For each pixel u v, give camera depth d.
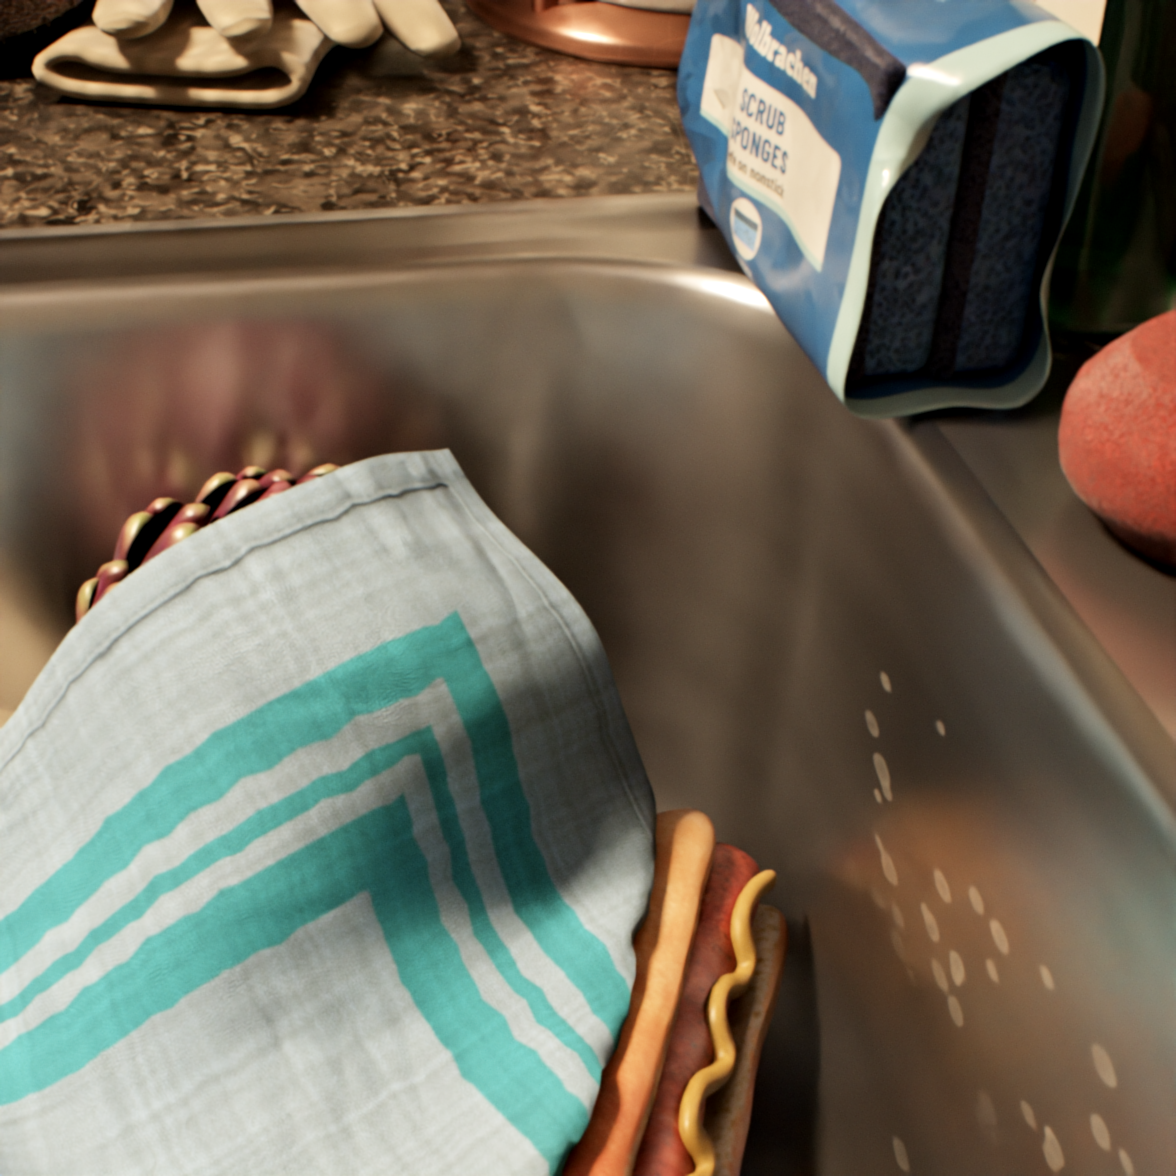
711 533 0.597
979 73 0.462
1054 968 0.442
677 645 0.621
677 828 0.570
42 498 0.583
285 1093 0.505
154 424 0.577
